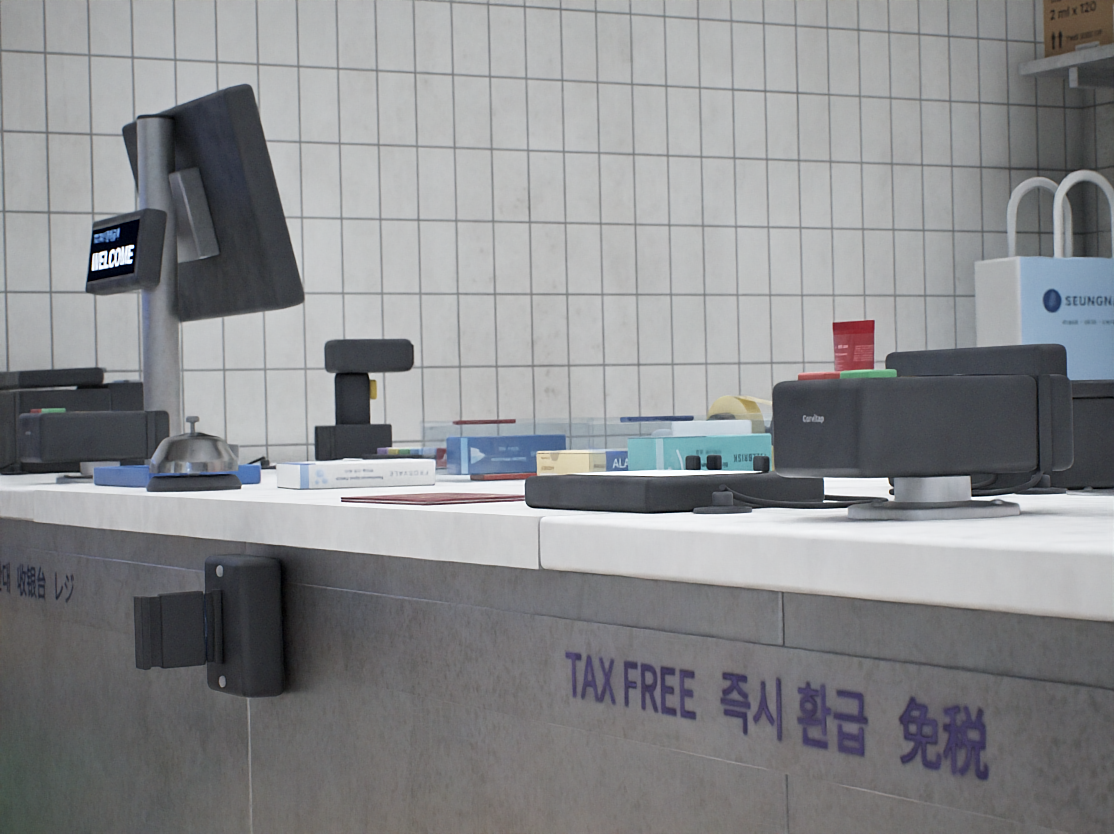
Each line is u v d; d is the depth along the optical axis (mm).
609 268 3608
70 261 3205
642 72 3640
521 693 1420
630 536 1283
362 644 1621
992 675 1037
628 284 3624
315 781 1708
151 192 2711
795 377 3770
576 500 1442
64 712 2230
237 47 3323
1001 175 3974
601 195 3603
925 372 1666
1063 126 4040
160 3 3269
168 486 2048
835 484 1825
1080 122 4058
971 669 1055
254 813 1813
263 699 1792
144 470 2200
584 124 3590
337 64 3396
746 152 3730
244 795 1831
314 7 3380
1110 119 3996
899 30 3876
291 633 1731
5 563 2378
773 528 1170
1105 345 3754
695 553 1226
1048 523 1153
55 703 2254
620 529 1292
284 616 1742
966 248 3937
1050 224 4024
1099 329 3749
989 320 3750
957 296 3927
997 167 3970
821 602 1155
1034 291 3692
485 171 3508
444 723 1522
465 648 1484
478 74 3504
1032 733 1014
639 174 3635
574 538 1337
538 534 1375
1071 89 4049
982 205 3954
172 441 2063
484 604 1469
